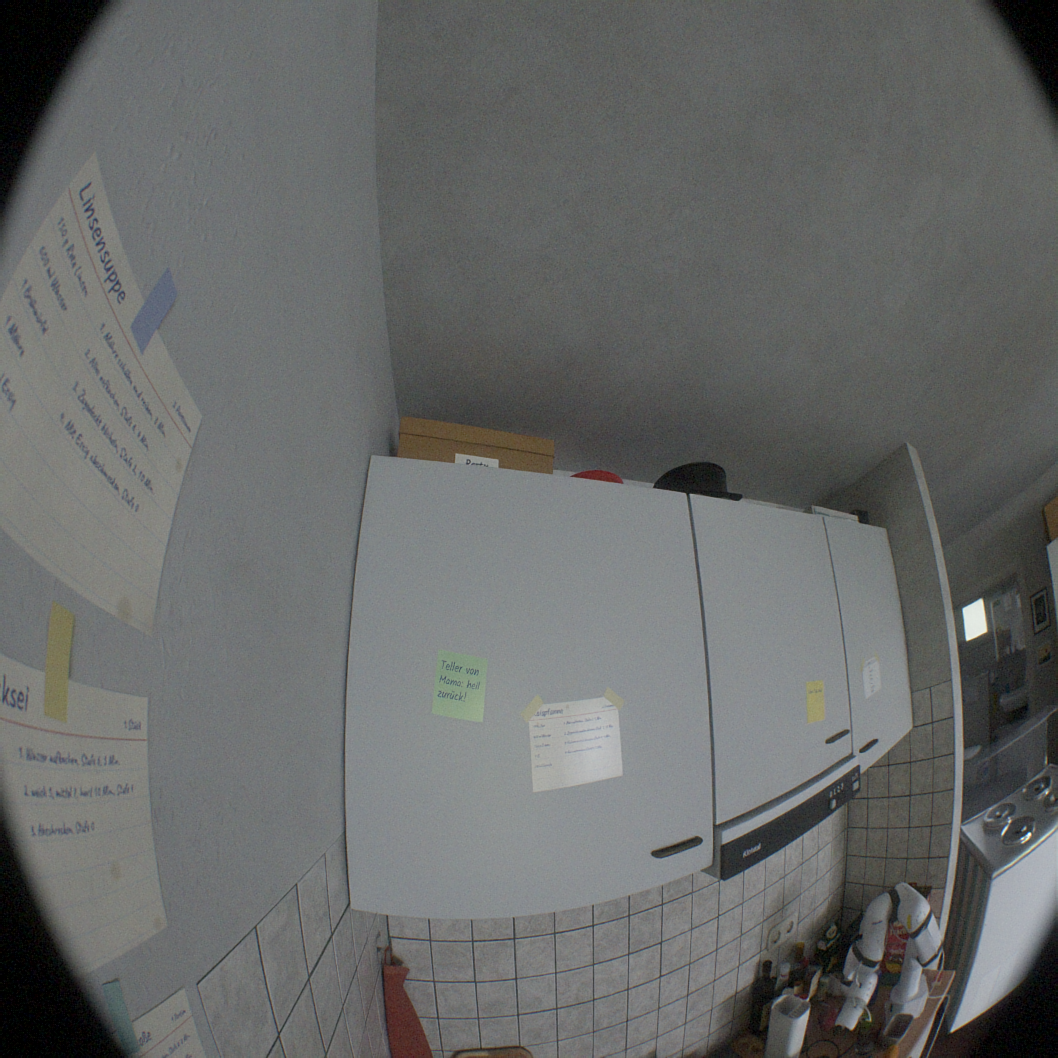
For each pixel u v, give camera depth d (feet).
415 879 1.327
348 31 0.607
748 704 2.033
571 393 2.617
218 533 0.585
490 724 1.663
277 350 0.784
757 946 2.349
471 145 1.252
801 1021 1.355
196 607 0.498
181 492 0.448
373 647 1.625
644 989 2.082
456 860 1.410
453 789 1.520
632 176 1.383
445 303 1.939
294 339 0.877
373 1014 1.119
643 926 2.305
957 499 4.178
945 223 1.001
